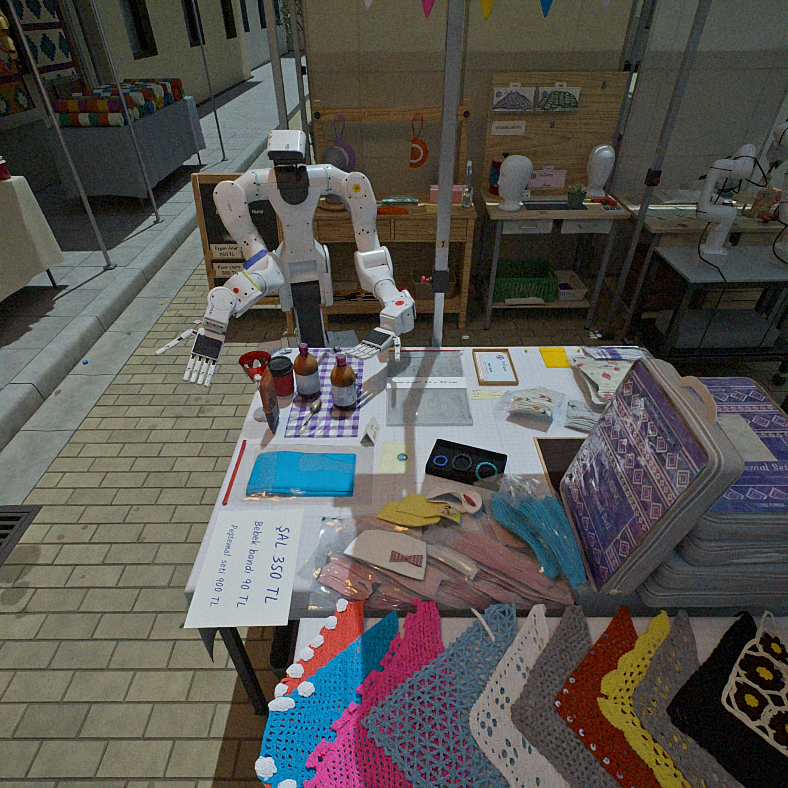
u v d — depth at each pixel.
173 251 4.455
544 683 0.918
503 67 2.930
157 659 1.697
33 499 2.249
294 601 1.110
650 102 3.039
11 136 5.138
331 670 0.939
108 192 4.742
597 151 2.963
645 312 3.197
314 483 1.307
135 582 1.923
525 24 2.803
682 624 1.007
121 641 1.750
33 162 5.450
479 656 0.963
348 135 3.154
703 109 3.062
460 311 3.282
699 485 0.823
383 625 1.010
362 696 0.900
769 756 0.833
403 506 1.244
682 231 2.775
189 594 1.092
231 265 3.152
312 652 0.965
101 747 1.497
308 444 1.435
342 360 1.453
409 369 1.705
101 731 1.530
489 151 3.118
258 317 3.538
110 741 1.509
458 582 1.068
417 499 1.263
